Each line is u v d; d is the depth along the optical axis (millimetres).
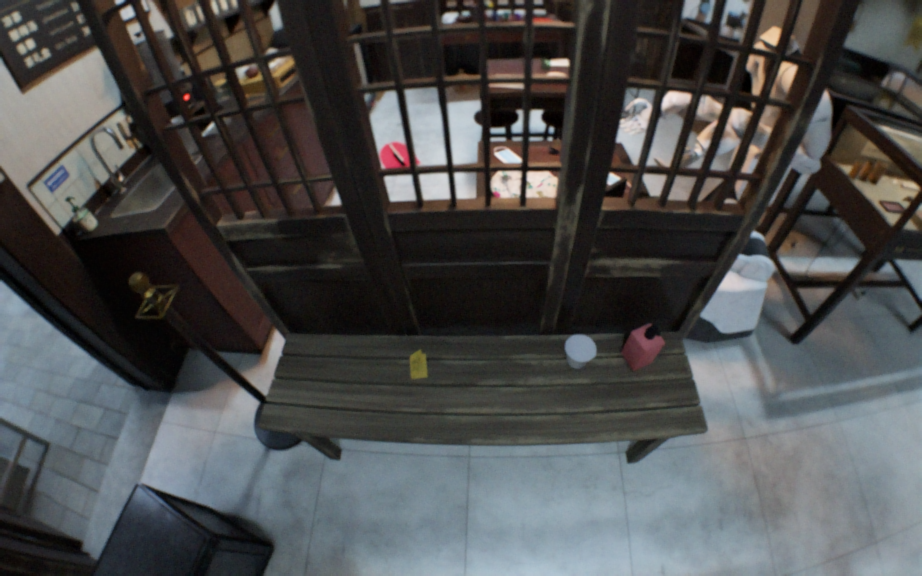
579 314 1171
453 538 1196
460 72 3496
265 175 1668
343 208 838
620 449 1362
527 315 1183
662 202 808
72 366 1714
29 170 836
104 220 1113
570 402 1056
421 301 1144
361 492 1315
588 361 1138
